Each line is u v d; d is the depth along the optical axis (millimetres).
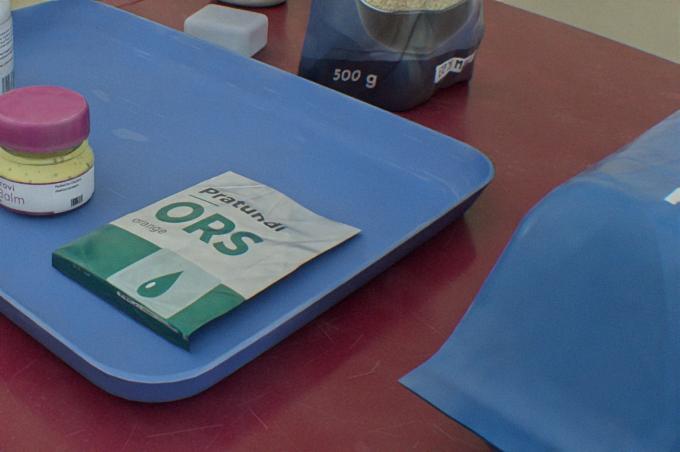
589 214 212
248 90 490
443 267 358
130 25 551
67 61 536
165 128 460
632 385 199
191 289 330
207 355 309
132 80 512
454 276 353
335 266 355
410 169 421
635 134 468
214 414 287
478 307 236
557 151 449
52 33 569
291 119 467
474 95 509
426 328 324
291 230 370
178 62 523
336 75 476
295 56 554
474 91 514
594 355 207
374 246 368
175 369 303
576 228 214
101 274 334
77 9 575
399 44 467
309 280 347
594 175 222
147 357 308
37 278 348
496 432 215
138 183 412
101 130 458
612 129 473
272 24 604
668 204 202
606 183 215
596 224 210
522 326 224
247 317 328
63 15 574
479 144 454
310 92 464
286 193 405
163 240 355
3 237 373
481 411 222
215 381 289
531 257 224
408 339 319
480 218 391
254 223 372
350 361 309
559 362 215
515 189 414
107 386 283
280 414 287
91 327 322
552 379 215
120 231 361
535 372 219
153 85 507
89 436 279
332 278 348
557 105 500
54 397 294
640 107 501
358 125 444
